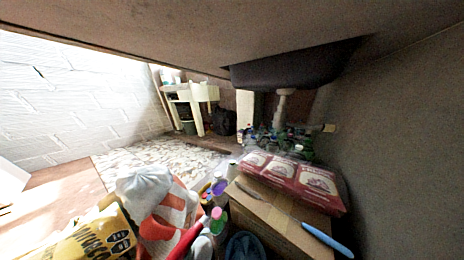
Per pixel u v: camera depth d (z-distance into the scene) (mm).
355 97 403
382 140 245
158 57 266
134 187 216
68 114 895
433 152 157
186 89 1081
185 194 302
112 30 160
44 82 781
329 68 242
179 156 994
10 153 745
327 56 232
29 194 621
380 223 203
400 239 168
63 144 911
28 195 615
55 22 141
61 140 897
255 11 131
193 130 1353
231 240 319
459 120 140
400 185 187
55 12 125
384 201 206
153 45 207
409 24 164
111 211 258
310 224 254
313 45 223
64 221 476
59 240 196
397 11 137
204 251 218
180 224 247
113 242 202
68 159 947
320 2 121
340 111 499
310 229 236
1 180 556
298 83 294
